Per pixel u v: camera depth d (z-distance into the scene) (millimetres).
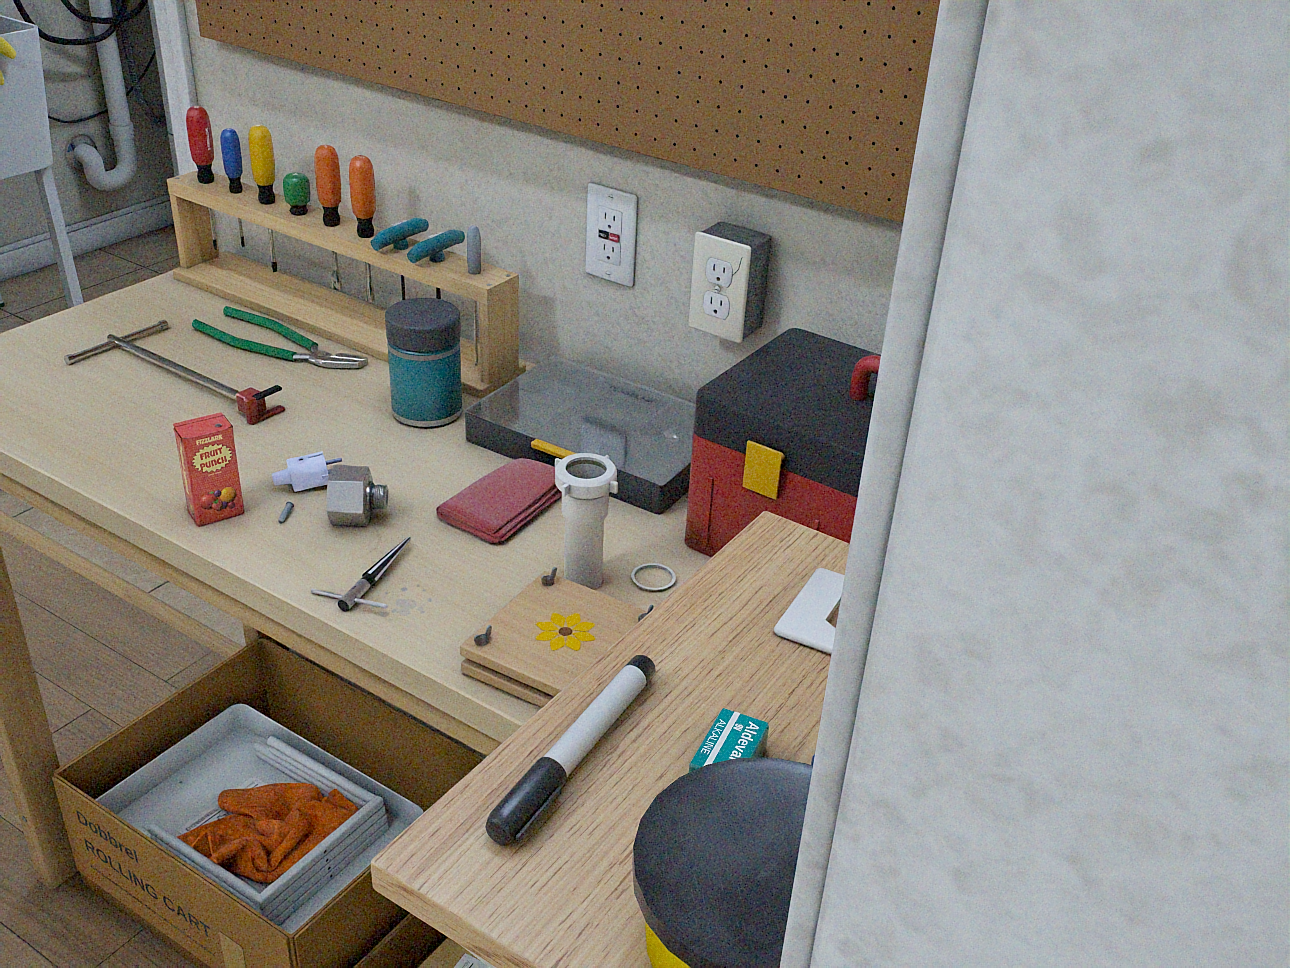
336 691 2134
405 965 1926
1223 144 169
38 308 3768
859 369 1243
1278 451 182
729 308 1425
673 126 1384
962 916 256
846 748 262
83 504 1384
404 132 1656
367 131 1692
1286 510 185
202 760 2105
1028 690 224
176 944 1936
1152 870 226
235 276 1829
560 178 1546
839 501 1209
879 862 263
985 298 197
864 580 240
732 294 1414
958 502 215
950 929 260
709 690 681
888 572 230
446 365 1493
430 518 1369
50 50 3803
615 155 1487
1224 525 191
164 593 2679
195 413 1528
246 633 2253
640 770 629
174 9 1775
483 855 579
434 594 1259
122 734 2006
